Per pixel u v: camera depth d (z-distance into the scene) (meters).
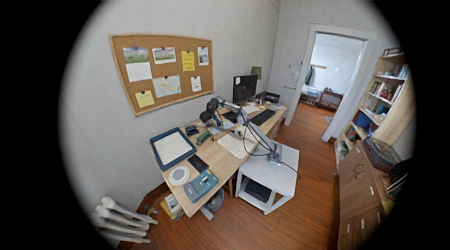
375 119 0.811
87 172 0.303
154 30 0.447
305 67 1.615
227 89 1.227
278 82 2.084
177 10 0.480
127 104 0.490
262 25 1.254
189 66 0.730
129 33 0.346
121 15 0.278
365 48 0.892
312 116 2.874
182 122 0.890
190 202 0.386
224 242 0.623
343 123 1.525
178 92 0.744
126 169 0.569
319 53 2.988
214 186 0.468
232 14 0.814
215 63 0.933
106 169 0.431
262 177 0.597
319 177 1.177
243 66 1.300
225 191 1.052
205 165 0.561
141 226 0.486
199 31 0.671
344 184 0.797
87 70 0.260
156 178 0.823
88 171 0.310
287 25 1.479
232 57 1.077
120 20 0.287
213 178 0.469
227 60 1.038
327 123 2.542
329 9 0.961
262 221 0.788
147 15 0.374
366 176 0.554
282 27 1.547
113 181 0.466
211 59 0.861
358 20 0.780
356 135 1.257
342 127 1.558
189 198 0.401
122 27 0.312
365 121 1.110
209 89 0.989
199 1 0.544
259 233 0.694
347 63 2.512
